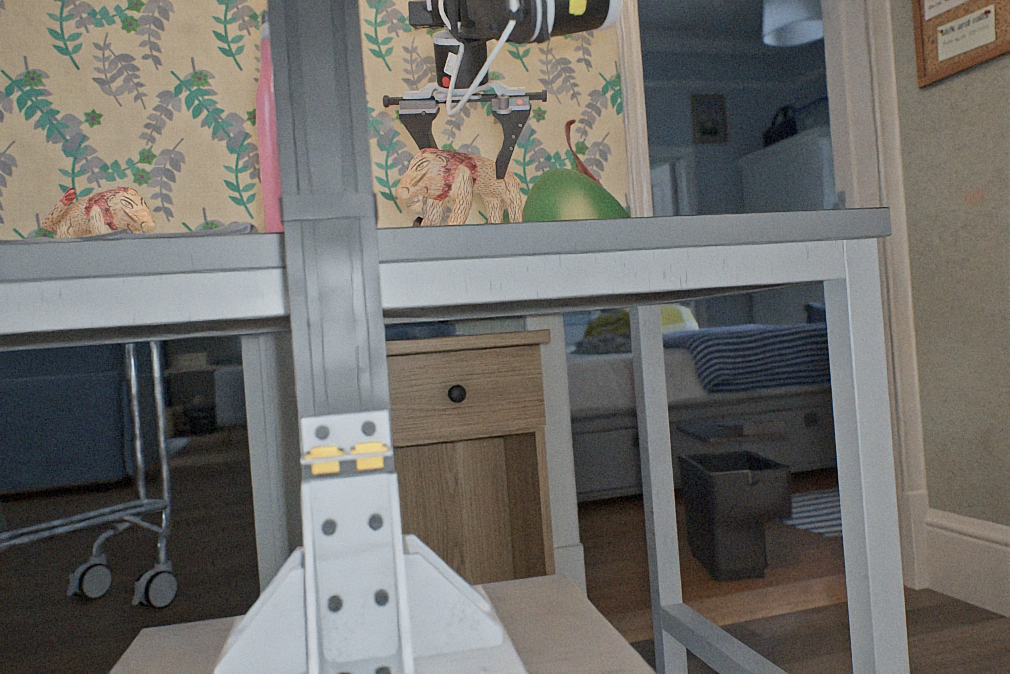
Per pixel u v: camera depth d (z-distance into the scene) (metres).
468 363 1.419
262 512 1.746
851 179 2.068
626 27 1.394
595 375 3.115
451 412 1.408
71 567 2.844
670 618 1.332
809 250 0.827
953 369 1.888
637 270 0.782
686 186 6.583
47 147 1.203
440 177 0.863
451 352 1.411
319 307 0.545
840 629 1.770
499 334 1.420
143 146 1.234
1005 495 1.776
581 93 1.404
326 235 0.537
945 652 1.614
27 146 1.196
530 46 1.383
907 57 1.953
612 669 0.524
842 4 2.064
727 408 3.280
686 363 3.224
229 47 1.267
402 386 1.387
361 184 0.542
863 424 0.839
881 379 0.845
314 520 0.528
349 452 0.527
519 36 0.647
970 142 1.797
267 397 1.666
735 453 2.454
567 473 1.755
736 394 3.279
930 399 1.962
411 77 1.334
